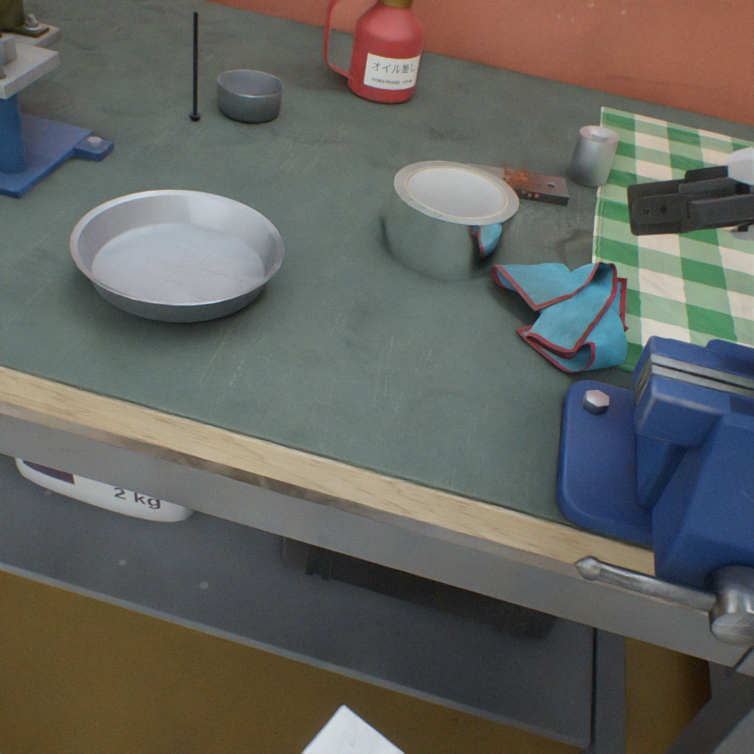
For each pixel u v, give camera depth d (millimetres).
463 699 1059
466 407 563
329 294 640
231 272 621
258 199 734
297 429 525
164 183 732
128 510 1196
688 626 600
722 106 1046
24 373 533
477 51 1078
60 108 814
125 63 917
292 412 536
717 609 400
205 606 1109
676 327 669
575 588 605
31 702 1171
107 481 663
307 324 608
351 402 551
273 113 851
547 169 861
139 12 1042
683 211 473
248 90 886
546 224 772
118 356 553
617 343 605
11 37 666
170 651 1258
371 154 831
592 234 769
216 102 873
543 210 792
